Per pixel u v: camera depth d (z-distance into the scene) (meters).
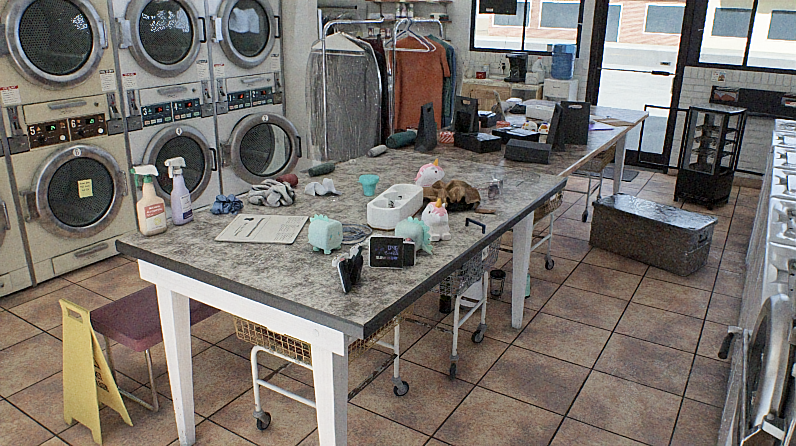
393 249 1.977
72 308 2.359
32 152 3.608
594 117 4.856
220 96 4.772
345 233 2.286
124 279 3.926
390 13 7.949
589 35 6.697
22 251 3.671
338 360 1.836
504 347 3.228
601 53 6.832
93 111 3.882
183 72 4.448
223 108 4.830
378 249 1.980
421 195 2.544
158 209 2.213
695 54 6.217
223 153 4.927
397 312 1.783
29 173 3.617
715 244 4.699
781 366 1.231
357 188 2.844
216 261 2.018
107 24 3.857
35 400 2.700
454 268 2.080
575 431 2.585
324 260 2.042
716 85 6.164
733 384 2.318
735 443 1.472
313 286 1.853
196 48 4.441
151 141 4.305
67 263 3.932
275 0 5.098
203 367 2.996
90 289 3.777
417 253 2.114
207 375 2.932
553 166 3.321
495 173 3.143
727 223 5.176
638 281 4.035
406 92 4.571
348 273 1.822
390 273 1.953
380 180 2.980
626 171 6.761
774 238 2.283
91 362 2.365
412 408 2.724
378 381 2.917
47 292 3.723
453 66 4.441
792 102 5.717
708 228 4.161
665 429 2.598
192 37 4.410
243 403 2.732
